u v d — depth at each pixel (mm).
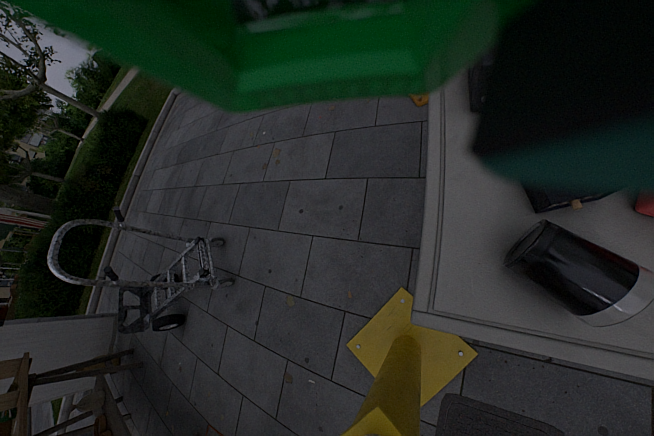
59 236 753
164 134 3450
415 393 442
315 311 1112
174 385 1515
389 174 1125
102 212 3449
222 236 1678
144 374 1777
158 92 4571
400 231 1015
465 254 263
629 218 184
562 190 197
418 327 847
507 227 246
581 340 183
